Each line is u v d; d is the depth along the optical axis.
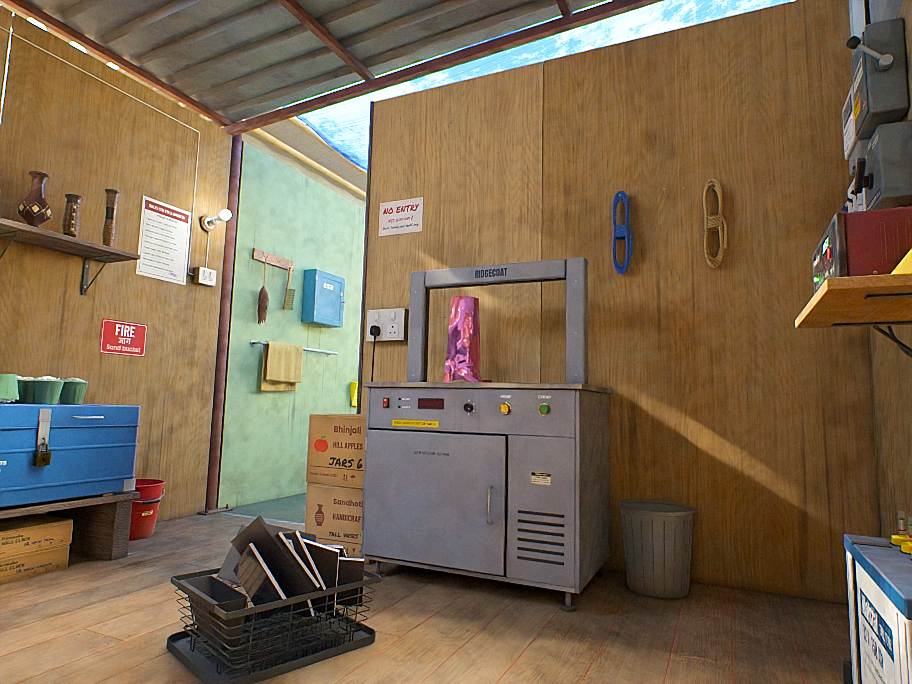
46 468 2.079
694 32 2.442
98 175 2.793
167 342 3.115
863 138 1.617
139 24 2.721
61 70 2.649
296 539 1.445
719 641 1.646
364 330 2.988
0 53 2.425
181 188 3.221
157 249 3.072
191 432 3.239
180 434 3.174
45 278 2.563
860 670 1.191
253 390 3.672
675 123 2.432
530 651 1.547
